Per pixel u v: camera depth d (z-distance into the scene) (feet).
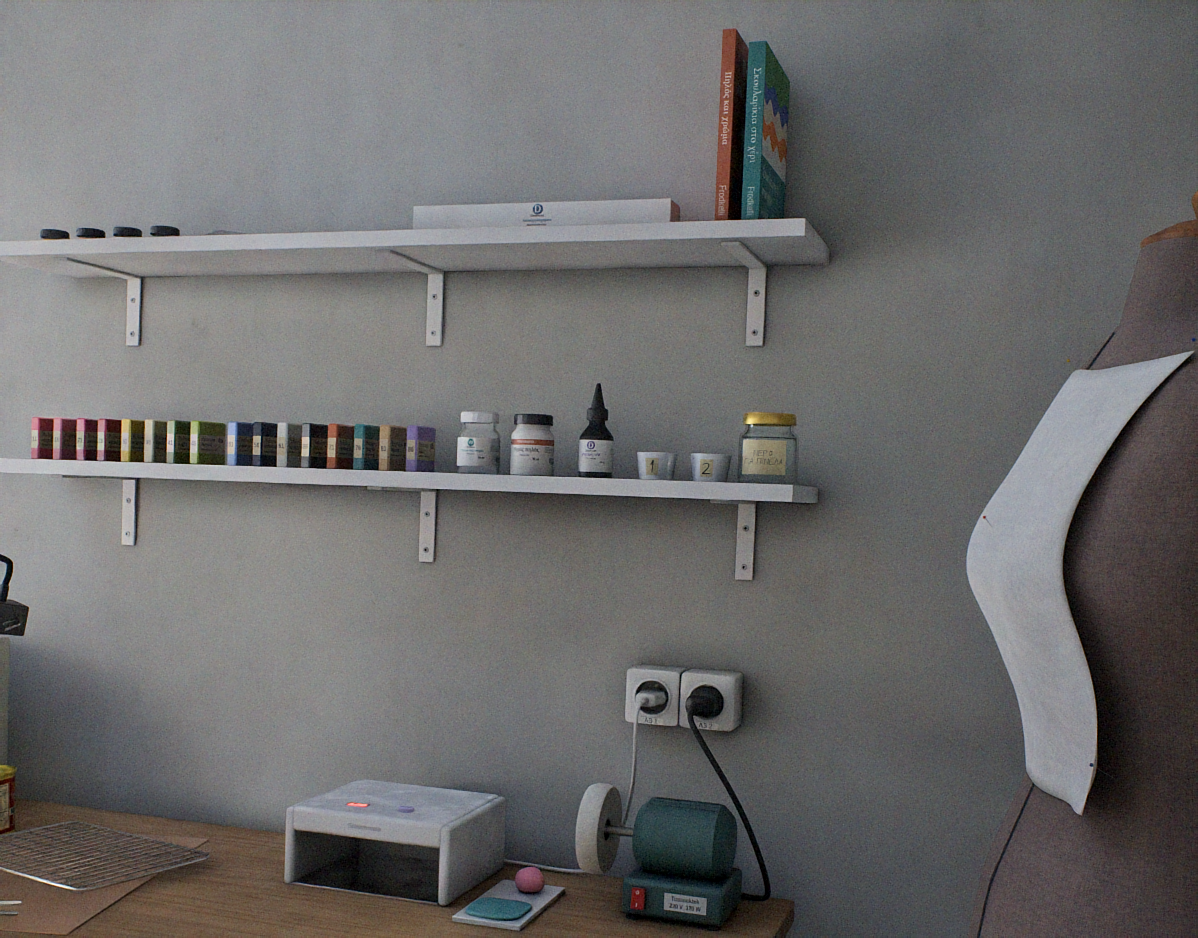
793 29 5.054
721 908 4.652
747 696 5.196
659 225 4.672
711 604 5.229
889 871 5.046
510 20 5.411
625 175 5.280
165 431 5.642
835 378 5.048
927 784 4.991
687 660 5.267
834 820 5.105
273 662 5.858
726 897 4.691
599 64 5.299
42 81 6.140
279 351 5.797
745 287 5.144
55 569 6.209
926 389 4.944
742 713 5.204
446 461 5.565
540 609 5.455
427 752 5.637
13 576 6.286
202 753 5.989
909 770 5.010
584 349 5.358
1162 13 4.651
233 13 5.813
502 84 5.431
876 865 5.060
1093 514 3.248
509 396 5.467
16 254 5.541
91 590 6.149
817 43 5.027
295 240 5.127
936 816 4.984
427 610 5.615
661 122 5.227
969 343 4.891
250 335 5.840
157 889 4.904
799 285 5.079
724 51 4.629
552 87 5.364
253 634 5.885
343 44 5.651
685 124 5.197
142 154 5.983
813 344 5.070
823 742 5.108
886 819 5.043
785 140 4.994
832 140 5.022
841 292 5.030
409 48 5.555
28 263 5.743
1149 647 3.208
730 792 4.797
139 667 6.080
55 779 6.249
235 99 5.824
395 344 5.621
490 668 5.534
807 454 5.091
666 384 5.256
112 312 6.062
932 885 4.997
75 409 6.143
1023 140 4.808
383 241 5.010
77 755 6.204
